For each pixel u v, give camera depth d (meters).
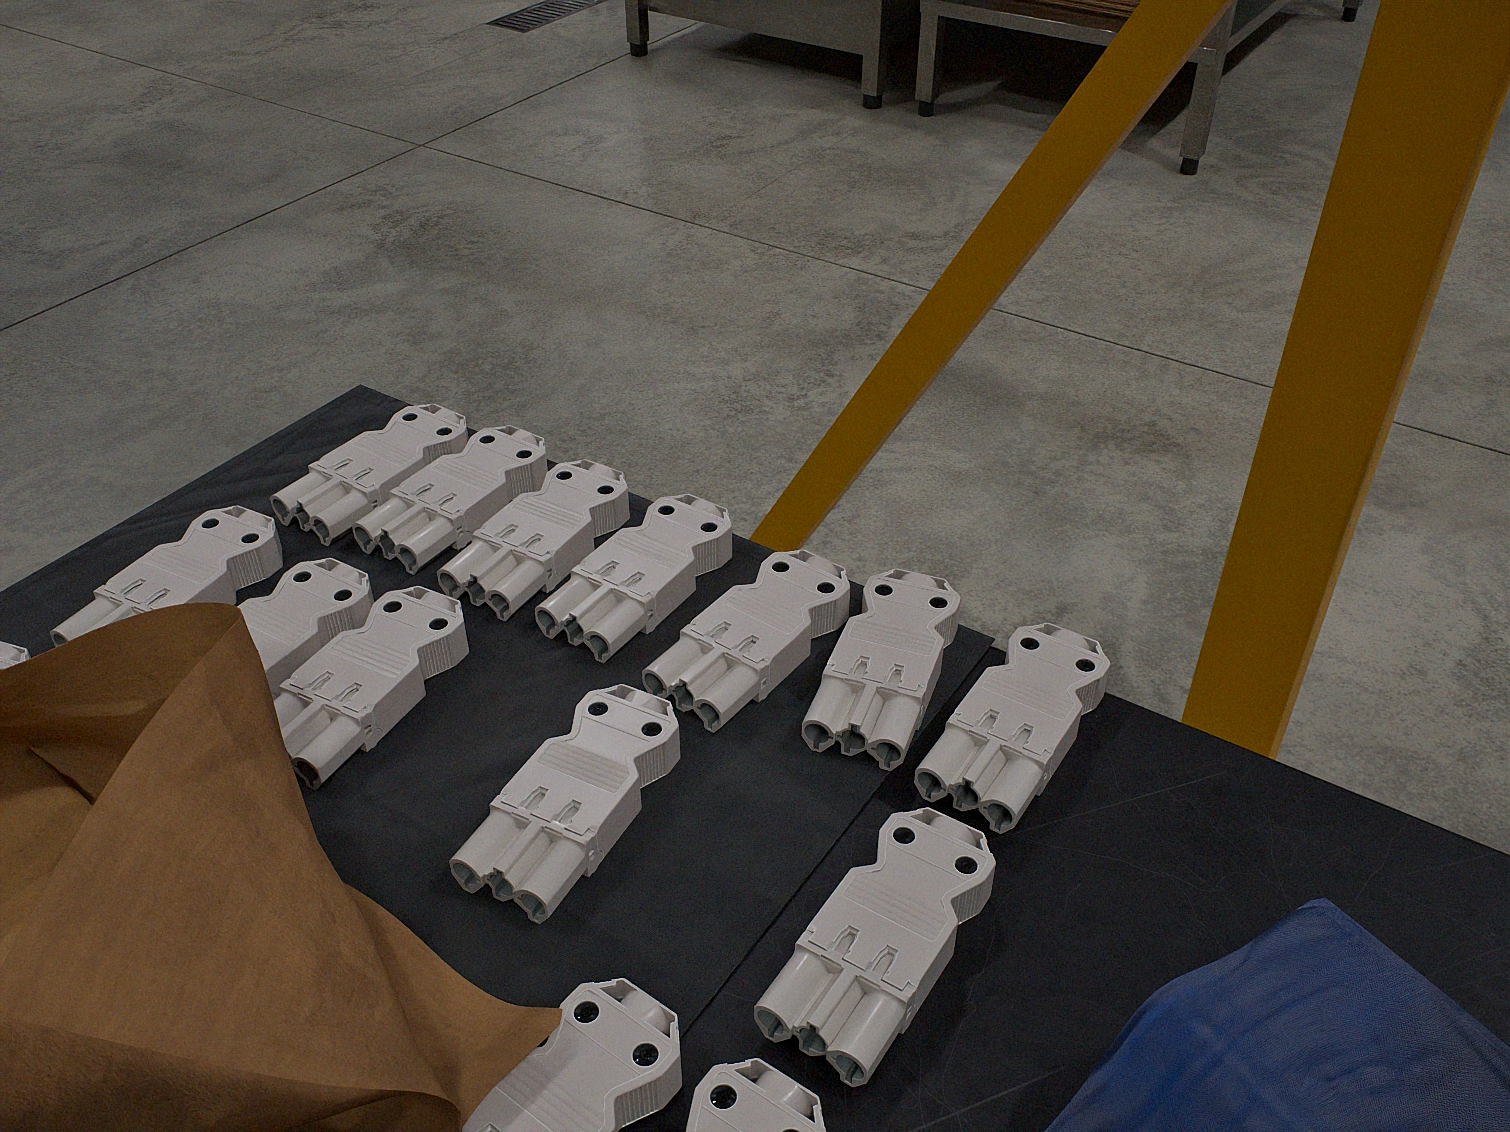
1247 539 0.952
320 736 0.378
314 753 0.373
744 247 2.490
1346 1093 0.268
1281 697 1.007
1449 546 1.781
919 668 0.397
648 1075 0.295
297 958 0.283
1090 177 0.912
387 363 2.161
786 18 3.064
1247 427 2.008
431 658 0.411
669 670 0.400
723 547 0.453
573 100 3.092
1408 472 1.915
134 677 0.342
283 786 0.316
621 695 0.395
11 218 2.593
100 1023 0.253
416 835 0.367
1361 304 0.823
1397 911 0.348
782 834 0.367
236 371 2.142
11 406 2.061
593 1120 0.287
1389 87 0.752
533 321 2.270
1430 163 0.761
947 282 0.997
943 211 2.612
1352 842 0.365
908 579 0.430
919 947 0.323
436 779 0.383
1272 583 0.960
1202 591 1.709
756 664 0.399
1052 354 2.179
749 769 0.385
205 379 2.123
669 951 0.337
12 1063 0.249
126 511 1.849
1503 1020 0.323
